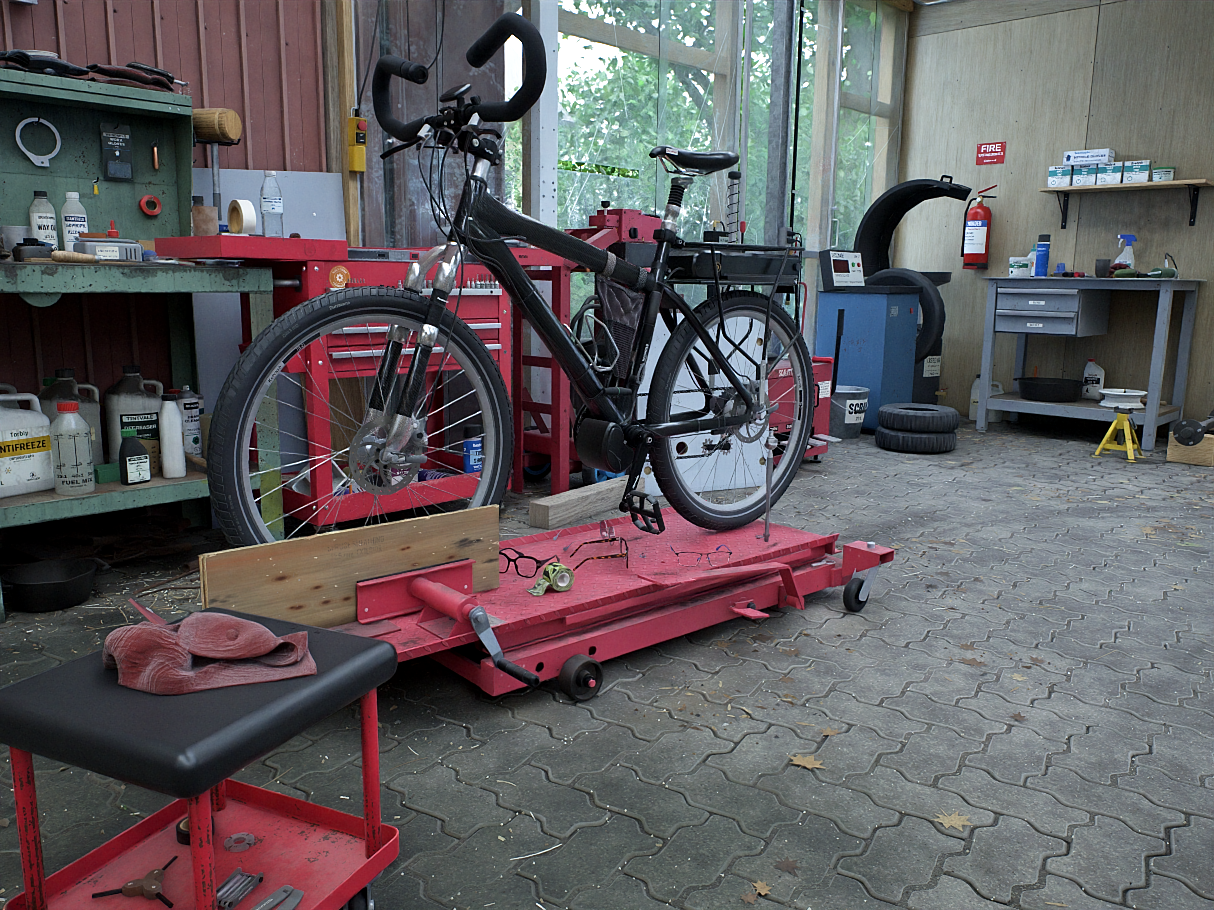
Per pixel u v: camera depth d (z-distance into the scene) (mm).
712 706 1951
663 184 7023
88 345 2964
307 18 3347
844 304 5478
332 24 3378
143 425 2768
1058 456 4842
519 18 1685
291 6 3300
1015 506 3746
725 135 5087
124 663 1094
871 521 3478
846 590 2492
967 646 2287
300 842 1316
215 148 3026
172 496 2606
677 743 1792
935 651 2258
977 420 5610
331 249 2783
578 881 1379
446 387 3974
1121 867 1430
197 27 3080
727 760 1732
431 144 3760
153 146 2967
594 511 3498
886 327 5328
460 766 1698
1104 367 5649
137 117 2942
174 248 2756
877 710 1942
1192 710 1963
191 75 3092
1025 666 2170
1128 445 4743
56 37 2803
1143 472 4460
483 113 1825
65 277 2339
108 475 2608
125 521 3133
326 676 1139
